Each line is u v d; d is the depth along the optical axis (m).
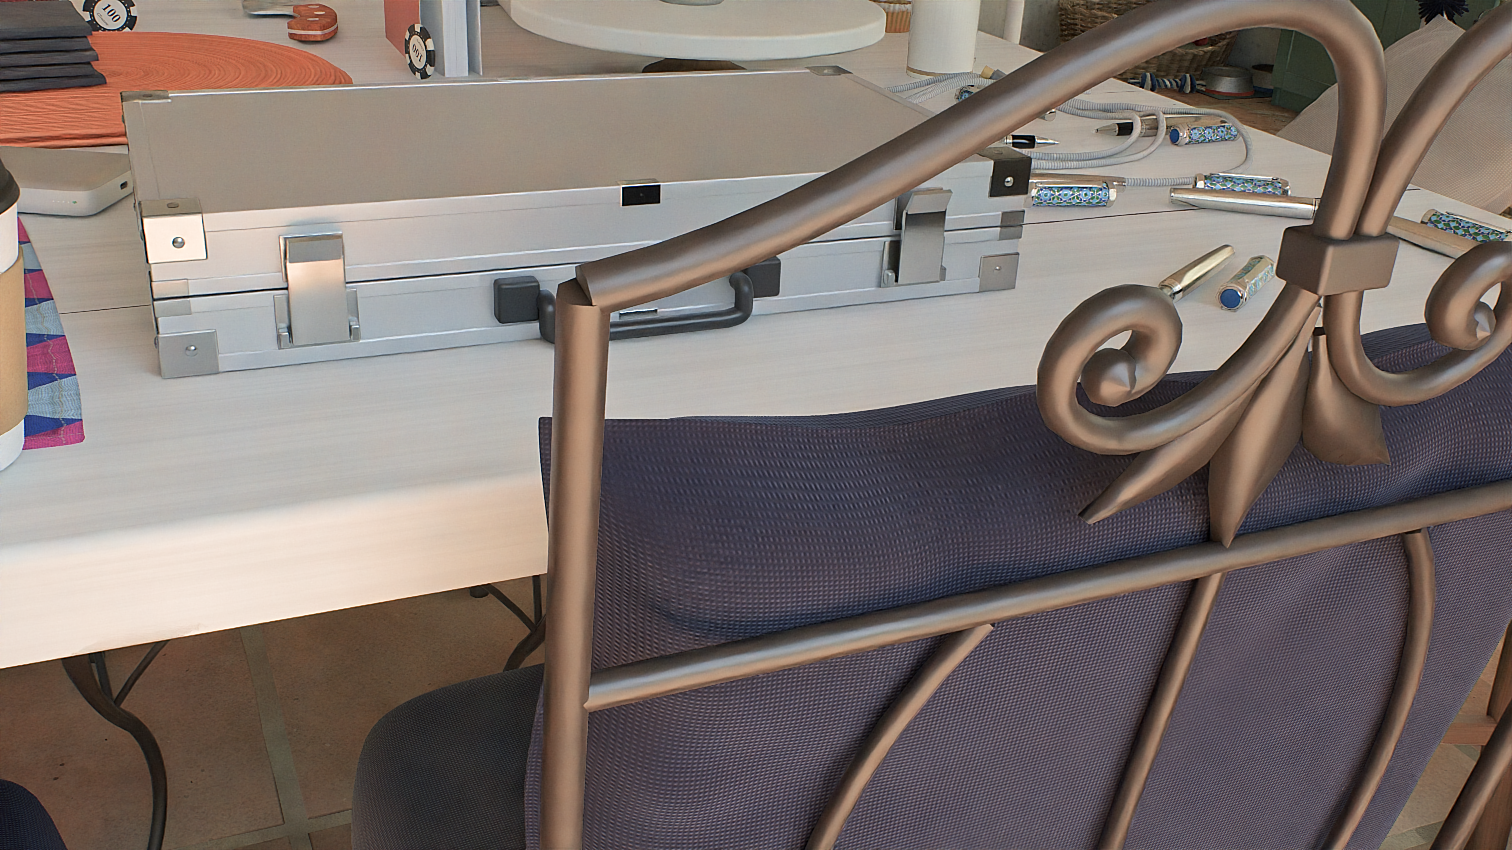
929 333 0.658
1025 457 0.467
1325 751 0.610
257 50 1.070
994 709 0.495
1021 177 0.692
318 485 0.499
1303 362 0.447
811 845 0.485
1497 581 0.587
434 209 0.586
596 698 0.396
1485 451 0.538
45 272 0.670
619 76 0.806
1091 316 0.393
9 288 0.466
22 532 0.461
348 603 0.505
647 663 0.405
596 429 0.342
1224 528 0.480
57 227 0.728
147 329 0.615
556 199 0.604
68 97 0.916
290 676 1.692
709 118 0.732
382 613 1.820
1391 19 4.316
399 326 0.601
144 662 1.262
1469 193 1.257
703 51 0.950
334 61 1.107
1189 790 0.581
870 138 0.712
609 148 0.670
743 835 0.481
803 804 0.485
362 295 0.588
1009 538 0.455
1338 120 0.395
